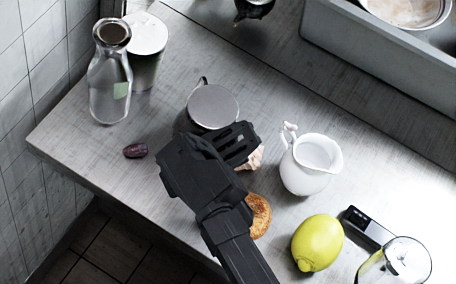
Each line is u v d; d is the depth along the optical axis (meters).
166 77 1.130
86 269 1.800
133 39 0.997
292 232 1.023
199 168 0.741
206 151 0.798
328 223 0.964
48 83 1.119
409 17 1.277
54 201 1.501
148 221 1.000
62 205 1.574
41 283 1.759
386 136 1.150
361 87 1.196
